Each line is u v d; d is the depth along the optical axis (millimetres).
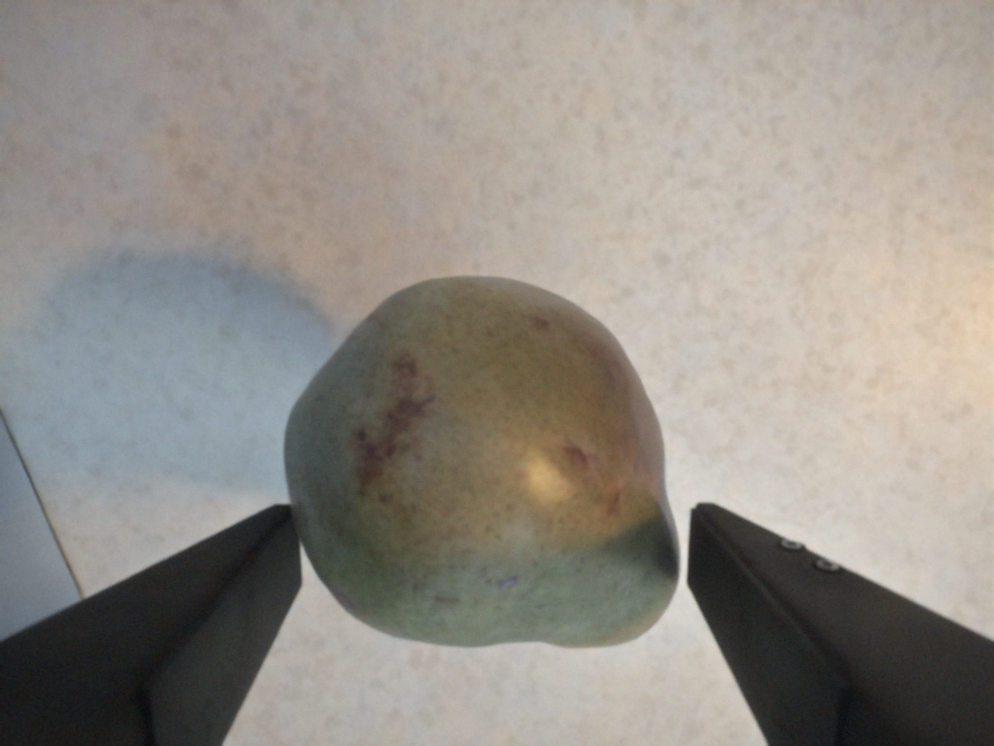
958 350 235
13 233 227
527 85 222
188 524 241
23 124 223
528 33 220
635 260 230
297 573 136
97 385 234
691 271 230
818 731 83
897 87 223
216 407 236
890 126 224
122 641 86
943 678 78
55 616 92
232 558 111
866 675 79
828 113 224
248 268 229
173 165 225
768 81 222
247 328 232
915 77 222
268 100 222
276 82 221
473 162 225
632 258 230
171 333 232
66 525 241
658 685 251
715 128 224
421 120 223
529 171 226
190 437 237
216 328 232
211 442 237
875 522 243
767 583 103
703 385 236
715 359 235
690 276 231
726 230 229
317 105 222
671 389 236
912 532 244
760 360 235
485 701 251
